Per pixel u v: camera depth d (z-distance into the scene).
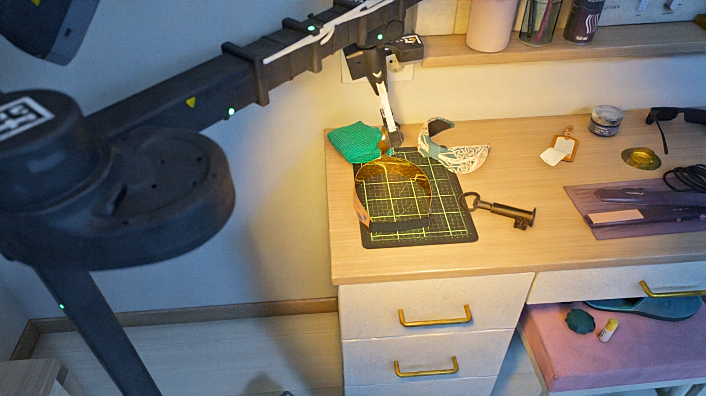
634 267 0.911
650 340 1.098
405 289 0.909
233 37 1.033
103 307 0.562
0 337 1.492
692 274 0.937
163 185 0.384
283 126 1.191
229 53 0.536
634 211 0.943
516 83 1.156
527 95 1.180
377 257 0.896
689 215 0.935
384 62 0.857
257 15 1.005
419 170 1.009
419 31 1.005
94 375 1.557
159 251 0.368
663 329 1.118
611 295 0.967
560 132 1.166
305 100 1.146
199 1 0.979
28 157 0.314
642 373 1.061
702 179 1.023
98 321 0.566
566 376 1.043
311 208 1.383
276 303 1.658
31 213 0.330
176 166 0.401
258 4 0.990
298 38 0.565
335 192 1.027
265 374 1.546
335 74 1.107
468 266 0.877
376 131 1.137
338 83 1.122
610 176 1.048
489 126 1.190
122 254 0.361
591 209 0.969
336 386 1.512
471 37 0.953
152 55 1.048
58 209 0.335
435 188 1.027
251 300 1.651
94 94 1.100
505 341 1.059
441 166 1.079
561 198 1.001
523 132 1.170
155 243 0.362
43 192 0.332
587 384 1.073
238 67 0.513
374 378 1.130
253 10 0.998
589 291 0.953
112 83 1.085
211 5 0.986
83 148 0.346
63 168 0.334
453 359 1.082
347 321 0.966
